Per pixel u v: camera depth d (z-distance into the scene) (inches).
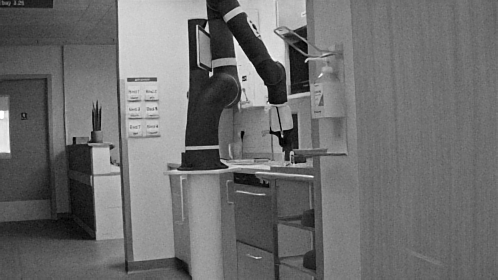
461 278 50.45
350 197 72.38
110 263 213.99
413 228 56.60
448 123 51.67
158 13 201.59
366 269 64.13
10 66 340.51
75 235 284.54
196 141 94.51
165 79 202.27
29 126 347.75
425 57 54.14
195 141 94.56
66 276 192.49
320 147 78.61
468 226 49.63
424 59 54.28
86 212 290.26
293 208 121.20
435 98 53.13
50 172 348.89
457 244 50.93
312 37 79.26
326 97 71.54
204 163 94.15
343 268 74.24
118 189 273.47
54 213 348.93
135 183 197.59
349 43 71.31
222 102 94.93
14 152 343.93
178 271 197.98
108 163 271.87
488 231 47.43
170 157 202.52
